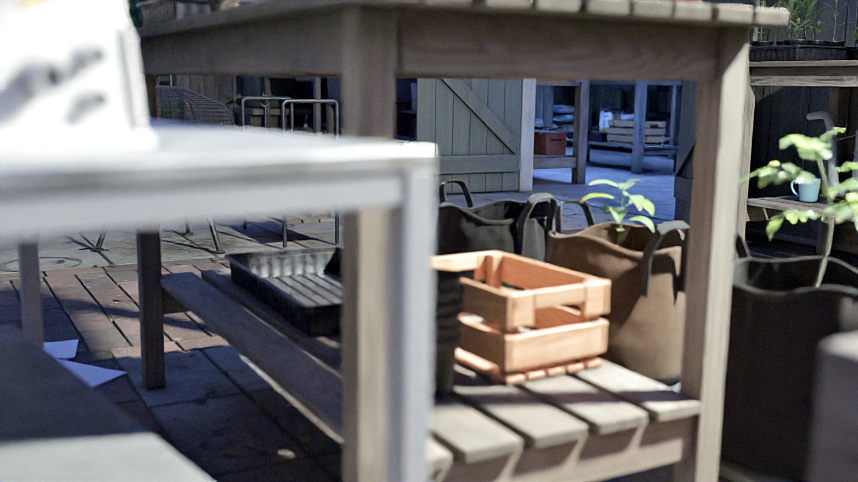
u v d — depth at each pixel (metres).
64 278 3.243
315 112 7.541
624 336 1.773
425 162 0.673
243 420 1.912
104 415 1.035
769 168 1.491
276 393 2.081
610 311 1.775
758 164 4.317
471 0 0.966
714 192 1.250
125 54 0.652
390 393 0.706
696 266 1.288
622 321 1.771
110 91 0.647
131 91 0.659
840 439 0.537
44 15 0.605
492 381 1.373
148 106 1.989
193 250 3.797
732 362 1.441
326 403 1.271
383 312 1.028
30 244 1.531
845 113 3.883
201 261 3.584
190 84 8.977
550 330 1.380
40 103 0.602
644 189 6.322
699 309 1.289
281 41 1.191
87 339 2.489
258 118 8.801
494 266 1.640
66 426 1.000
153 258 2.045
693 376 1.308
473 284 1.396
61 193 0.519
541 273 1.556
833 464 0.542
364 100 0.976
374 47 0.972
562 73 1.107
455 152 5.795
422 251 0.683
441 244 2.251
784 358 1.379
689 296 1.304
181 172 0.557
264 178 0.593
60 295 2.986
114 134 0.631
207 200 0.572
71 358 2.307
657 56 1.175
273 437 1.818
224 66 1.418
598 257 1.775
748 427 1.423
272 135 0.809
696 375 1.303
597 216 4.988
